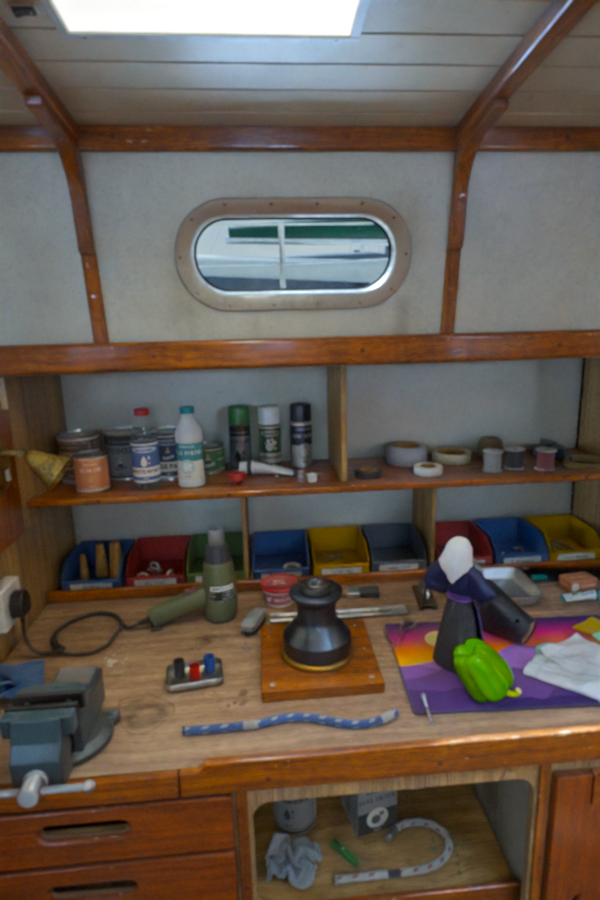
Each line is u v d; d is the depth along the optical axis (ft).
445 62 2.702
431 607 4.252
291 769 2.769
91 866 2.821
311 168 3.442
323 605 3.343
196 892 2.899
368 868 3.507
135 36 2.325
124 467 4.644
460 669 3.101
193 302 3.675
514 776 2.977
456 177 3.468
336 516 5.355
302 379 5.035
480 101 3.018
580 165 3.573
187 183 3.412
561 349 3.936
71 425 4.950
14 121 3.150
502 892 3.312
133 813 2.759
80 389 4.887
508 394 5.233
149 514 5.191
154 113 3.112
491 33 2.483
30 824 2.722
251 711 3.167
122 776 2.725
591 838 3.072
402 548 5.319
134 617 4.214
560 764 2.986
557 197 3.633
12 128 3.193
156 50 2.527
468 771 2.944
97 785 2.694
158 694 3.332
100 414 4.950
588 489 5.242
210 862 2.864
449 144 3.413
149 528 5.221
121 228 3.472
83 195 3.332
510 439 5.334
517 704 3.150
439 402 5.193
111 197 3.403
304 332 3.812
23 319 3.619
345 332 3.837
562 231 3.715
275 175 3.438
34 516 4.179
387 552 5.237
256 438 5.119
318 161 3.431
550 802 3.024
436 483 4.277
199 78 2.771
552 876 3.083
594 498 5.153
